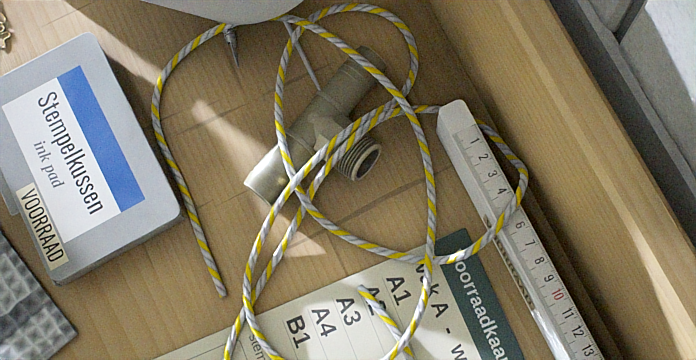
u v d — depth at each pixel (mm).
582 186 386
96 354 475
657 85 364
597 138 362
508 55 403
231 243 485
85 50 500
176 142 501
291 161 469
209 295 479
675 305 345
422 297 457
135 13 522
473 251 447
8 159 488
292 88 504
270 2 459
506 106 447
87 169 482
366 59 477
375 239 480
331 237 482
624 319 418
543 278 435
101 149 485
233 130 501
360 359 463
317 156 461
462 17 450
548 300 432
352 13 513
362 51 483
